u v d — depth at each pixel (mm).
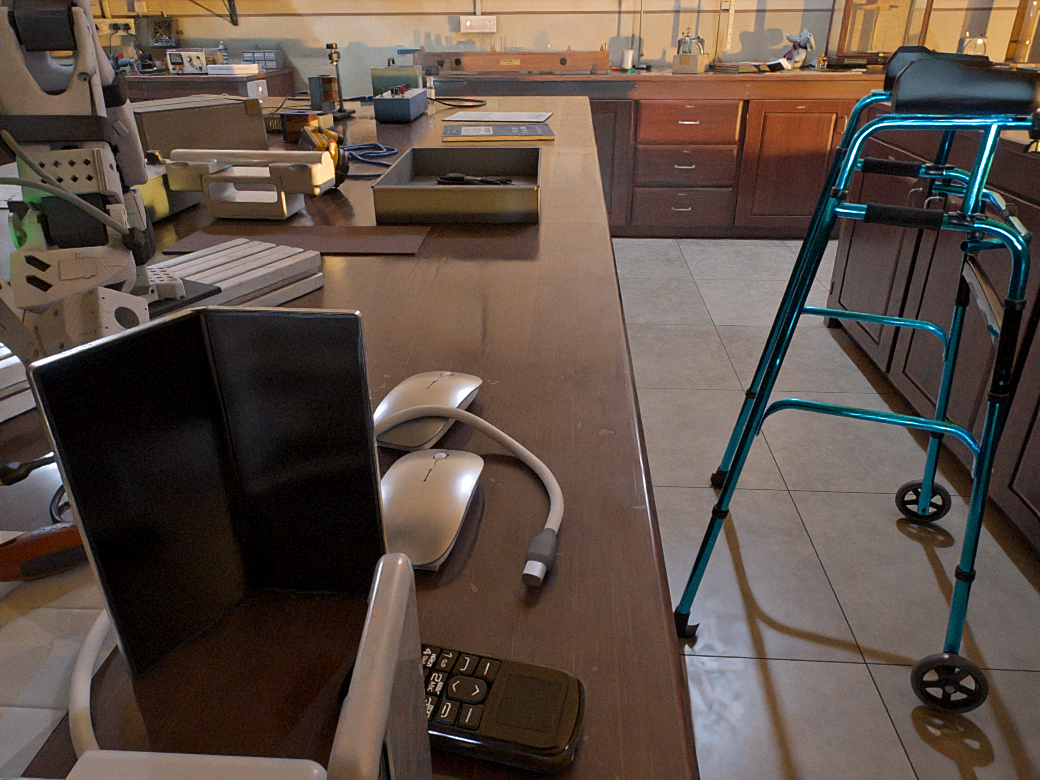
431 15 4529
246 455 351
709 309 3242
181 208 1140
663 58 4548
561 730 295
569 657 347
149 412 310
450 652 331
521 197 1059
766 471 2090
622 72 4058
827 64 4501
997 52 4411
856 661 1475
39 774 295
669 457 2160
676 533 1843
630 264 3837
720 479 2007
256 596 385
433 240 997
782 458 2150
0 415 550
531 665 325
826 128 3918
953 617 1318
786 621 1573
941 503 1947
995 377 1160
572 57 4013
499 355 657
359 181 1360
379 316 745
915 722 1347
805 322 3097
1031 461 1667
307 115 1753
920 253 2220
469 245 974
